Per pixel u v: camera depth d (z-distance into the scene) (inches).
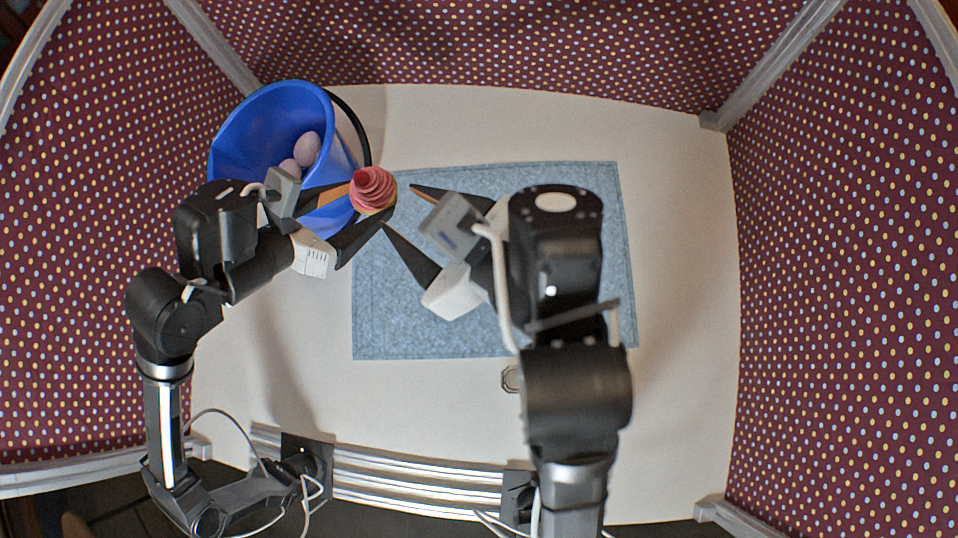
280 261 13.34
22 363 10.37
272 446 28.33
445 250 10.20
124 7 14.41
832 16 16.54
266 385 29.40
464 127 34.17
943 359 9.98
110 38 14.36
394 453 28.61
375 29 27.47
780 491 20.73
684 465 28.48
